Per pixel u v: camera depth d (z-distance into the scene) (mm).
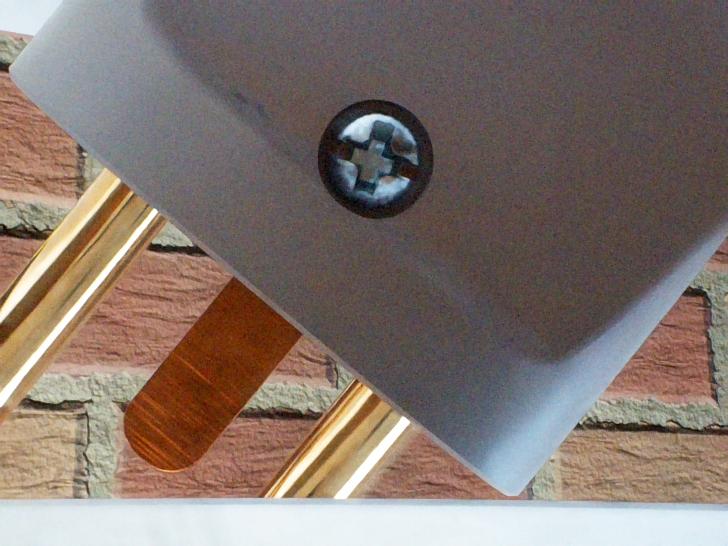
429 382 79
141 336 480
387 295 78
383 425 92
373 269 77
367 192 82
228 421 99
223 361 99
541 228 82
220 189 77
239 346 99
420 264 79
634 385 569
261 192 77
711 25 85
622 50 84
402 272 78
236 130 77
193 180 77
